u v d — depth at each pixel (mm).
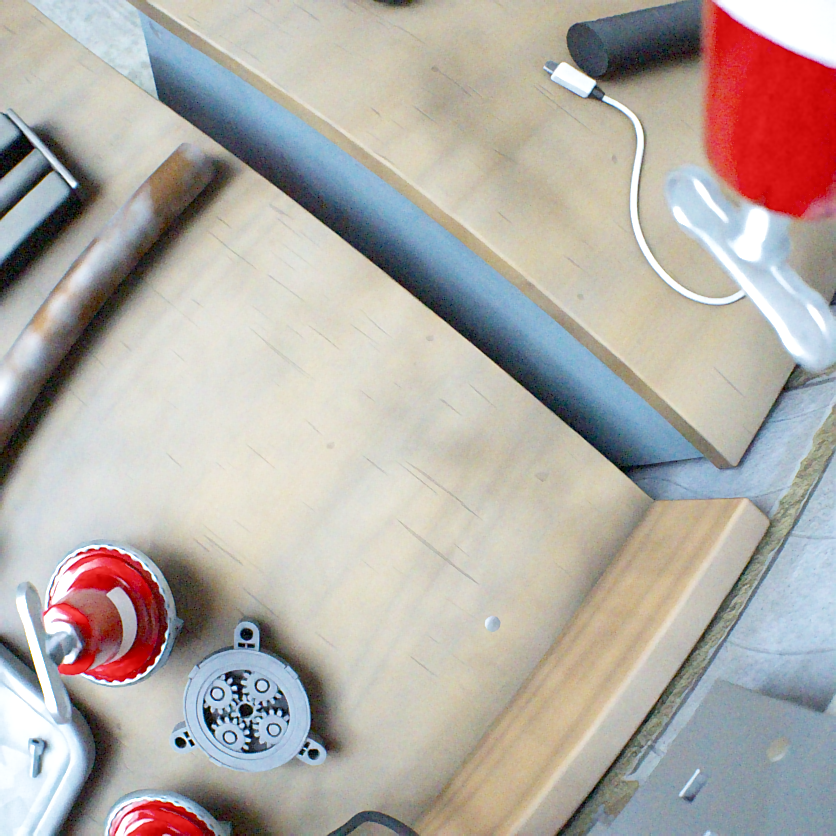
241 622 302
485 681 347
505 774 298
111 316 304
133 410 306
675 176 119
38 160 273
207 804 306
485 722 346
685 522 326
